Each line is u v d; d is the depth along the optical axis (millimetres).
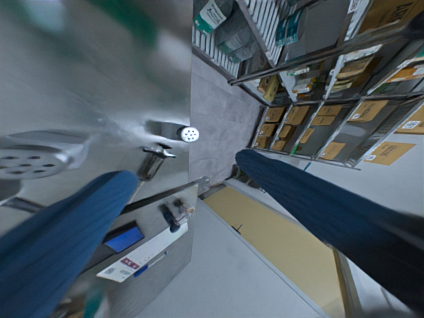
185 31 171
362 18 607
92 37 118
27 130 118
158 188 286
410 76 876
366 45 601
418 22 101
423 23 99
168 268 624
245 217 1577
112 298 377
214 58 843
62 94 122
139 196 257
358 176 1691
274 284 843
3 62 95
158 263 501
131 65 148
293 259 1095
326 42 1016
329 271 1024
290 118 1794
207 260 955
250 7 477
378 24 661
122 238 266
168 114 214
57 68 113
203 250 1030
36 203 147
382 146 1250
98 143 162
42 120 121
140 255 371
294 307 738
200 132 1319
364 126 1531
